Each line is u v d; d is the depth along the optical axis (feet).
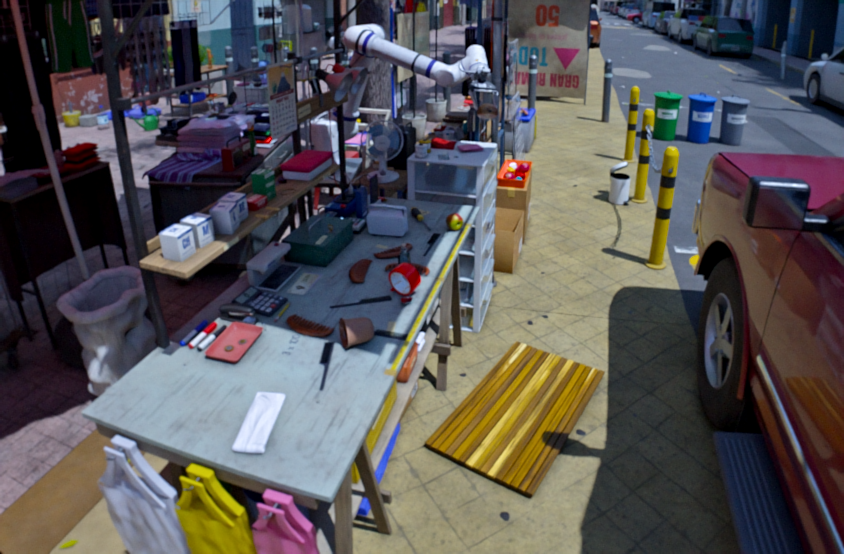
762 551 3.625
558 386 7.338
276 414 3.725
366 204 7.505
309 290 5.552
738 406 5.590
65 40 8.478
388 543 4.914
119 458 3.263
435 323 7.655
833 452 3.146
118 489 3.478
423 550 4.852
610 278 10.647
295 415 3.750
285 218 11.923
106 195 8.877
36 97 6.413
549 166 17.889
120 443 3.341
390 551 4.821
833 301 3.638
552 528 5.130
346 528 3.866
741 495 4.189
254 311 4.882
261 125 10.920
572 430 6.612
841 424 3.126
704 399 6.721
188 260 4.132
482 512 5.350
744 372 5.212
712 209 7.378
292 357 4.436
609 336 8.705
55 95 21.926
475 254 8.423
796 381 3.941
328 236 6.240
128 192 3.935
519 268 11.063
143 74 11.262
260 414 3.662
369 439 5.128
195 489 3.273
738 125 20.590
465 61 8.822
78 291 6.305
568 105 28.159
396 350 4.626
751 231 5.679
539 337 8.707
